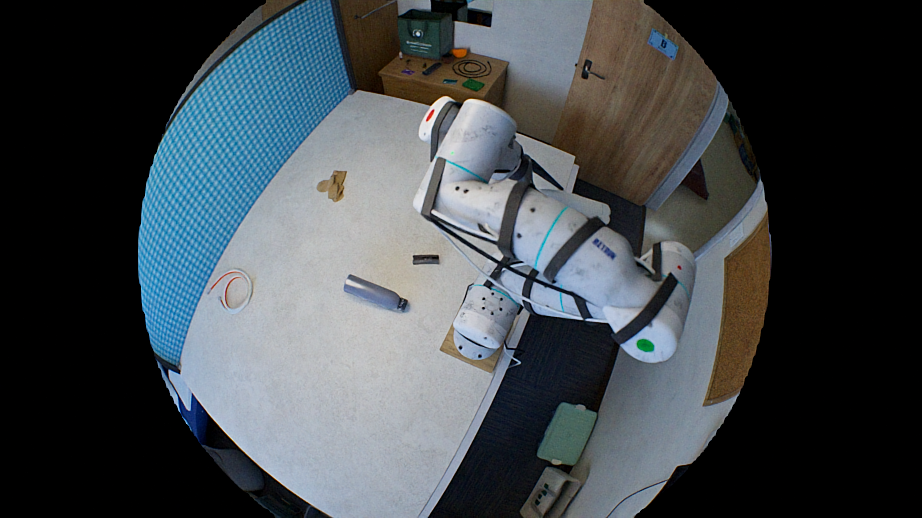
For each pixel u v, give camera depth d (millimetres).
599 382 1752
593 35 1263
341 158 1380
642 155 1853
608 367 1764
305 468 832
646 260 439
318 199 1286
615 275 359
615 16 1053
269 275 1139
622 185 2202
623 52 1259
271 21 741
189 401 1082
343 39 1243
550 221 402
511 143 599
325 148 1411
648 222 2238
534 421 1668
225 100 826
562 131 2038
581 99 1723
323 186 1311
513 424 1664
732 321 718
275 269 1151
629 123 1689
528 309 612
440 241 1204
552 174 1345
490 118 455
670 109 1403
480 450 1599
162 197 685
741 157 2792
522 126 2385
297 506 1288
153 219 654
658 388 1090
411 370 1010
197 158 825
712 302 931
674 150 1648
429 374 1005
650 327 330
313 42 1102
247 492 1086
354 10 1370
